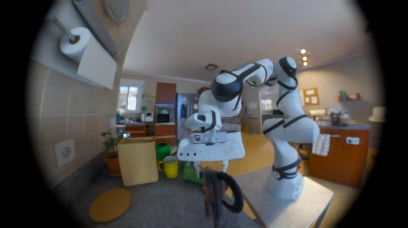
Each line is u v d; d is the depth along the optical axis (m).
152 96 2.464
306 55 1.353
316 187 0.181
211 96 0.330
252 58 1.868
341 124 0.524
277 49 1.411
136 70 2.269
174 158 0.415
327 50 0.982
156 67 2.251
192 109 2.524
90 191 0.135
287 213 0.143
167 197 0.227
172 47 1.513
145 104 2.487
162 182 0.301
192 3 0.729
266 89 4.984
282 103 0.338
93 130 0.268
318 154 0.707
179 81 3.163
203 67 2.424
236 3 0.710
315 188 0.180
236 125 2.099
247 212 0.539
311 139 0.194
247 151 1.997
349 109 0.892
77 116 0.184
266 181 0.331
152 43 1.326
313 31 0.759
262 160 1.485
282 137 0.290
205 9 0.812
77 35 0.110
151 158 0.310
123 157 0.250
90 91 0.255
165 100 2.296
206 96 0.329
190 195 0.248
